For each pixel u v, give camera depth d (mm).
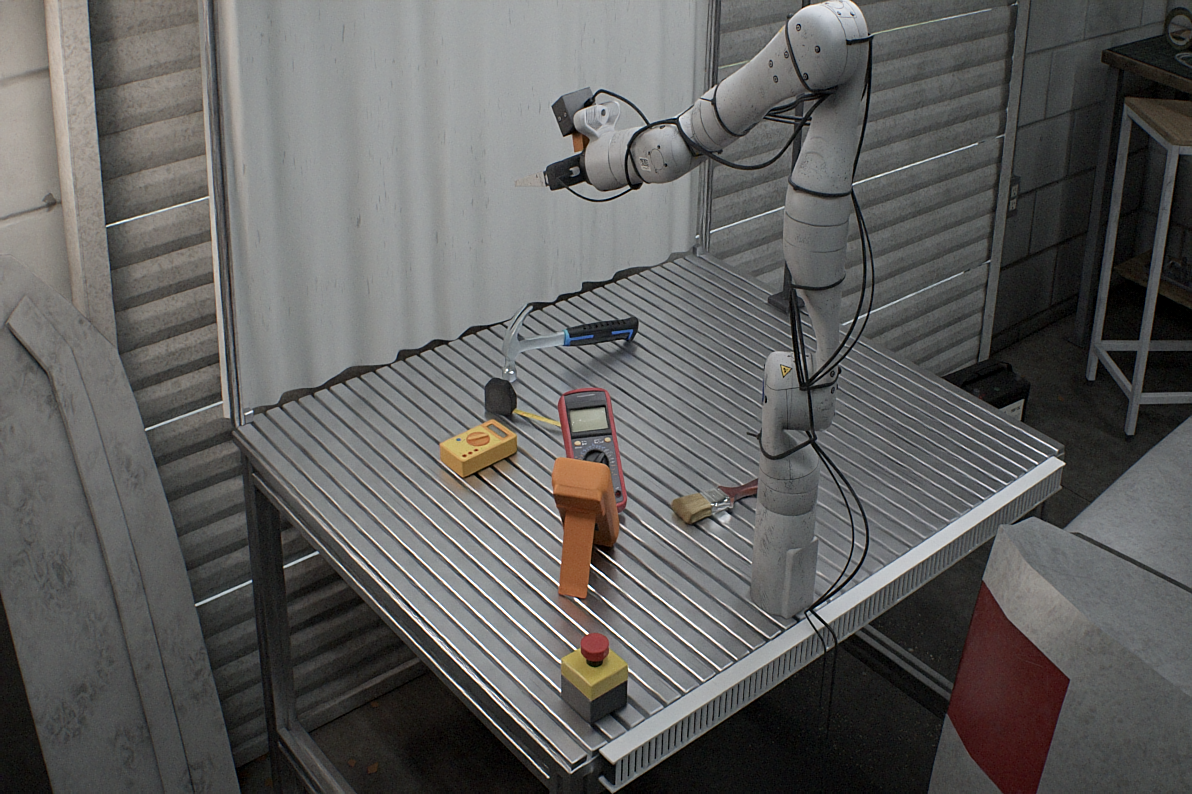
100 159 2356
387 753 2987
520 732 1880
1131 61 4395
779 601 2075
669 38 2977
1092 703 1603
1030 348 4796
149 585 2502
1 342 2275
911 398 2669
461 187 2705
